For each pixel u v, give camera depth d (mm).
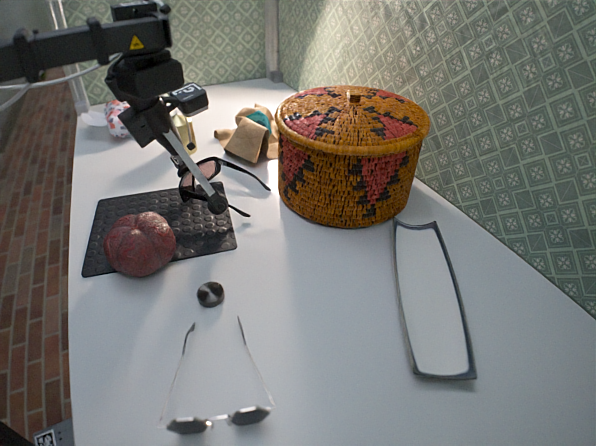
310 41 1045
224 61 1232
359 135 548
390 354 449
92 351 437
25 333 1227
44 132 2600
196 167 556
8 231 1678
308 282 543
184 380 414
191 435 364
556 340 461
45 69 326
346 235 632
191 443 357
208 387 409
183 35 1116
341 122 571
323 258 585
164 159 832
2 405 995
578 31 407
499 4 497
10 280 1426
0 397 1016
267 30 1211
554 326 480
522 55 492
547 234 536
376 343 462
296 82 1206
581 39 407
